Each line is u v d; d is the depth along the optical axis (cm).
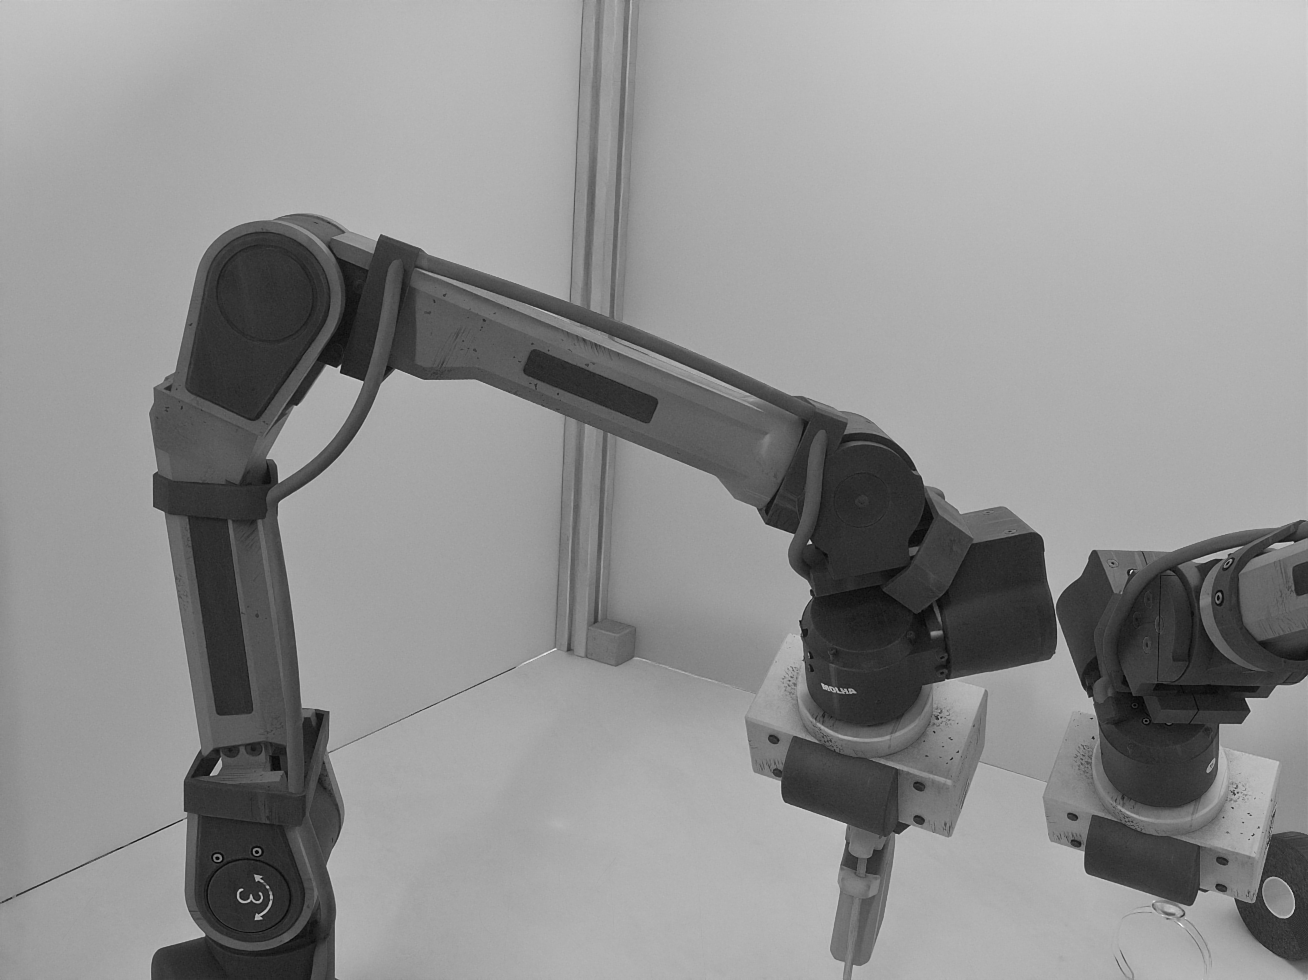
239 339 54.3
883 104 112.3
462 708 123.1
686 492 130.9
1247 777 69.9
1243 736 104.9
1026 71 105.1
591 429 131.2
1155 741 65.0
